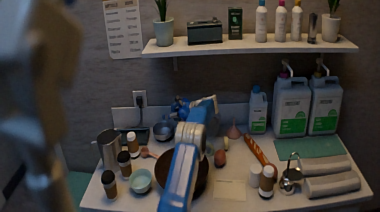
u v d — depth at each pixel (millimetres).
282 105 1142
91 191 1033
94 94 1385
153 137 1338
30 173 273
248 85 1286
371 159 1405
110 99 1388
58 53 258
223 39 1122
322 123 1157
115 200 988
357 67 1181
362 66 1175
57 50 256
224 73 1273
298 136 1201
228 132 1290
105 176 951
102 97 1387
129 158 1052
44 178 276
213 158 1161
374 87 1212
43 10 229
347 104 1271
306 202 877
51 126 238
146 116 1394
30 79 208
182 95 1340
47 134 233
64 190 305
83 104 1417
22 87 2537
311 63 1205
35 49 209
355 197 839
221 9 1152
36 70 214
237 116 1347
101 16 1209
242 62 1242
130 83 1339
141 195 1007
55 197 286
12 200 2154
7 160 2223
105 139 1161
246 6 1135
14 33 207
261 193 926
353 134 1343
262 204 908
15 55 204
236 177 1045
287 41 1050
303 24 1135
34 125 260
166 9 1071
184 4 1159
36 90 216
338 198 857
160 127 1365
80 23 1230
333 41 1012
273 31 1166
